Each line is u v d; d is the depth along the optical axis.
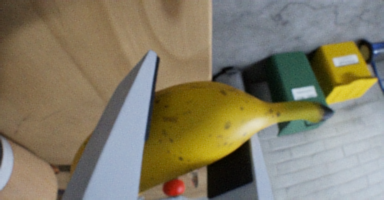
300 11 1.517
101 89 0.213
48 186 0.292
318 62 1.961
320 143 2.048
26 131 0.263
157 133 0.085
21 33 0.137
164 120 0.085
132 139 0.064
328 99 1.906
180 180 0.675
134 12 0.144
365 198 1.820
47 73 0.178
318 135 2.077
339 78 1.772
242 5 1.410
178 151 0.084
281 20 1.576
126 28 0.155
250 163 0.093
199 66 0.208
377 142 2.005
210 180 0.104
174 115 0.084
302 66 1.871
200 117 0.083
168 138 0.084
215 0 1.347
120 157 0.059
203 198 1.931
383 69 2.305
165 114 0.085
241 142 0.090
